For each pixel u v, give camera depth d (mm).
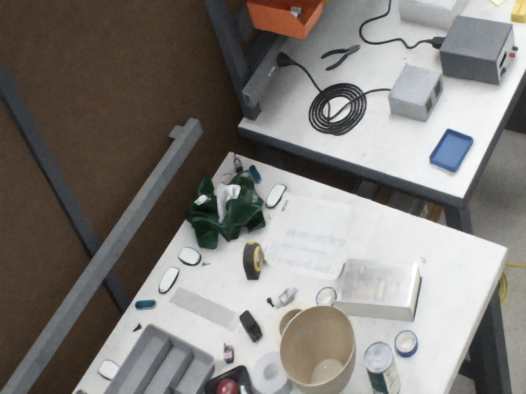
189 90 2504
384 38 2600
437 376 1944
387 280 2075
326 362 2053
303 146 2445
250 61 2505
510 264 3098
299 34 2334
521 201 3252
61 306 2209
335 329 2029
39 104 2075
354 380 2007
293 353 2025
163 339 2250
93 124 2229
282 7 2444
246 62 2508
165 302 2329
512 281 3065
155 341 2259
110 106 2265
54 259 2211
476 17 2524
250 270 2249
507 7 2507
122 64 2270
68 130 2165
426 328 2025
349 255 2222
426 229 2191
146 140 2400
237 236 2381
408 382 1959
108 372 2239
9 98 1989
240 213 2355
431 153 2252
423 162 2268
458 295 2049
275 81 2645
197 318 2262
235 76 2480
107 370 2244
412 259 2152
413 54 2519
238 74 2464
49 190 2153
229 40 2399
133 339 2290
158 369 2203
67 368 2325
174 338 2204
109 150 2293
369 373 1900
